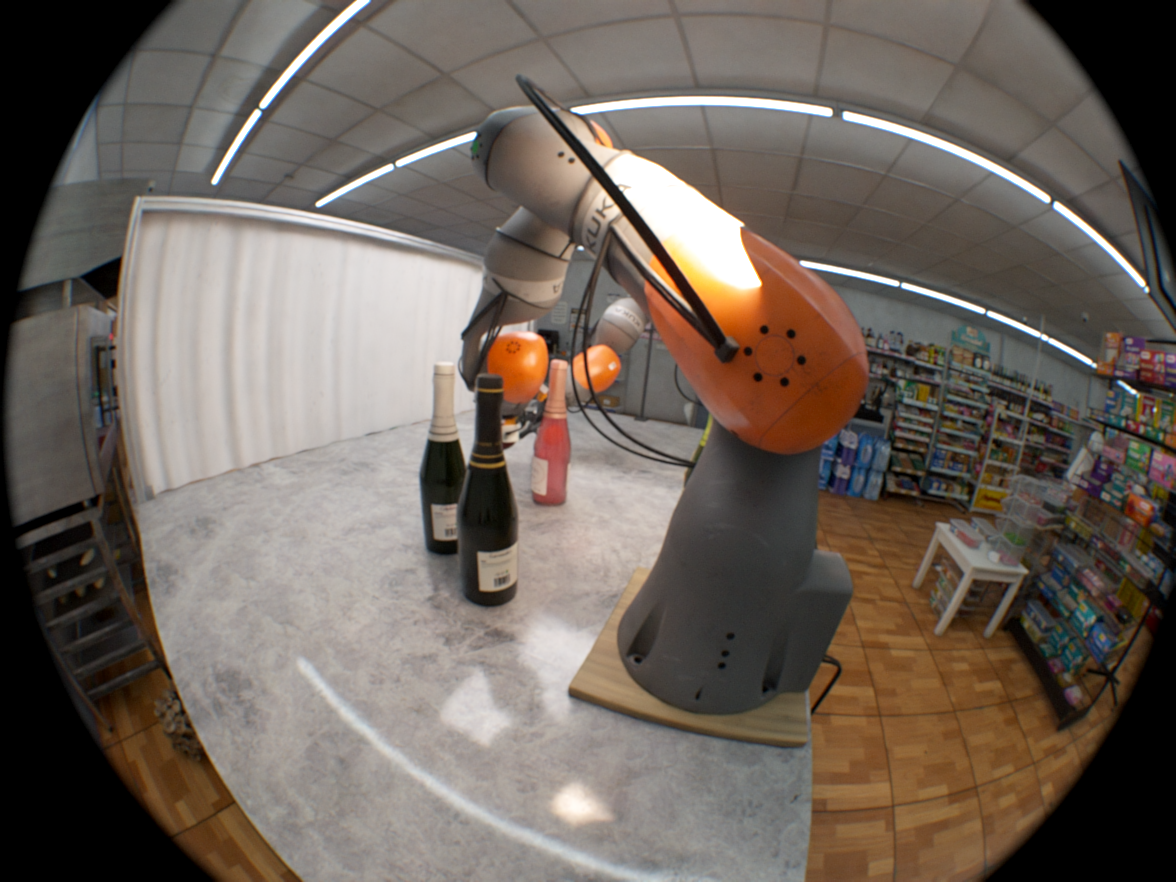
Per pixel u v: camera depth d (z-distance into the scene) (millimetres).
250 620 284
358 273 947
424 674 321
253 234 574
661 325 302
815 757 732
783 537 302
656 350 5868
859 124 1153
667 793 213
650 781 228
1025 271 1489
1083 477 631
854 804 489
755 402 237
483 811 177
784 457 346
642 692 328
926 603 1444
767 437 251
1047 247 979
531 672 359
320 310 848
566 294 6281
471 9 762
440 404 528
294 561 433
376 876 75
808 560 311
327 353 909
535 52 1110
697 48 994
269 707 189
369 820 129
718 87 1256
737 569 298
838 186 1901
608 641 407
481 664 357
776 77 1051
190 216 374
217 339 558
